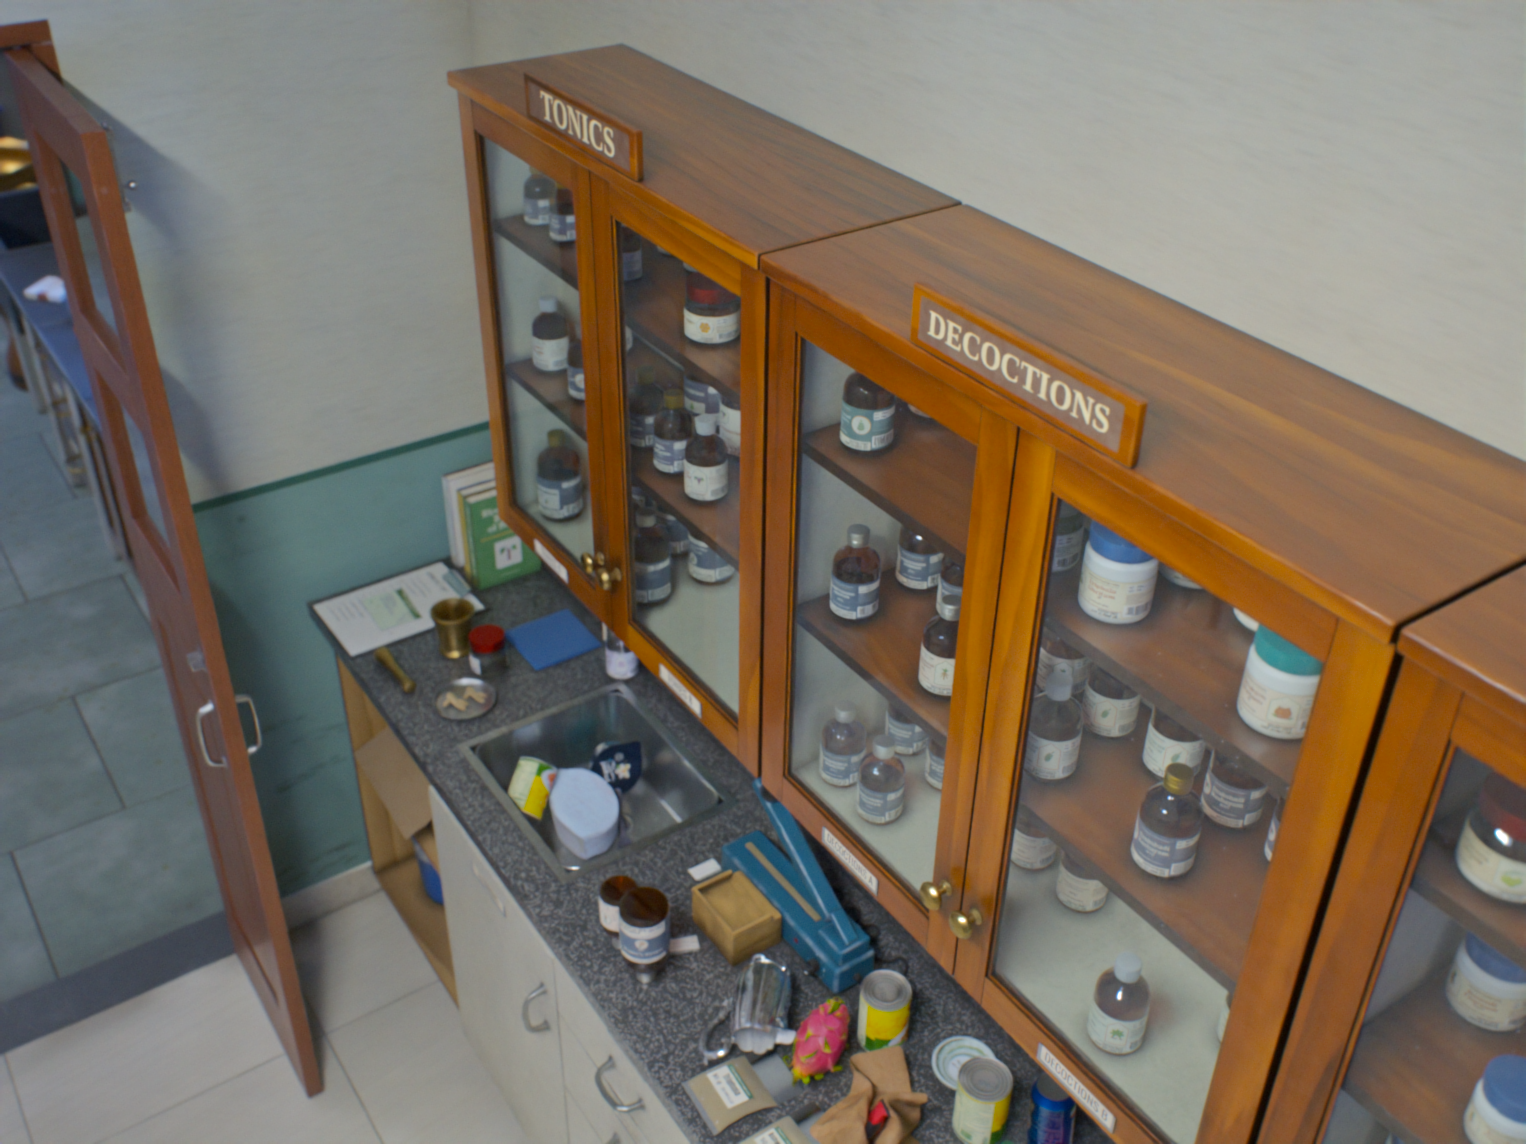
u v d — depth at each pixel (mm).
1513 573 1164
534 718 2905
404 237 2978
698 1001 2347
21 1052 3337
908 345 1492
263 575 3149
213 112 2660
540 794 2800
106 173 2135
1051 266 1656
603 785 2861
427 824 3276
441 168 2955
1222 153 1485
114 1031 3388
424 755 2813
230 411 2938
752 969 2293
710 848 2624
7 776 4079
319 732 3421
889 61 1861
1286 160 1426
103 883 3759
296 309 2918
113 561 4946
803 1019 2322
